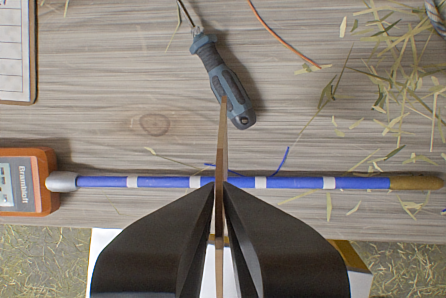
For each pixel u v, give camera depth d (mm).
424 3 321
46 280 1410
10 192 366
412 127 339
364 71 337
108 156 384
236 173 366
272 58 346
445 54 326
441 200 345
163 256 71
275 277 67
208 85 359
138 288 68
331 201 359
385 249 1213
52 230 1373
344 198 357
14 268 1422
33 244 1394
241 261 111
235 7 344
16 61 376
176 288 68
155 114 370
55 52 375
